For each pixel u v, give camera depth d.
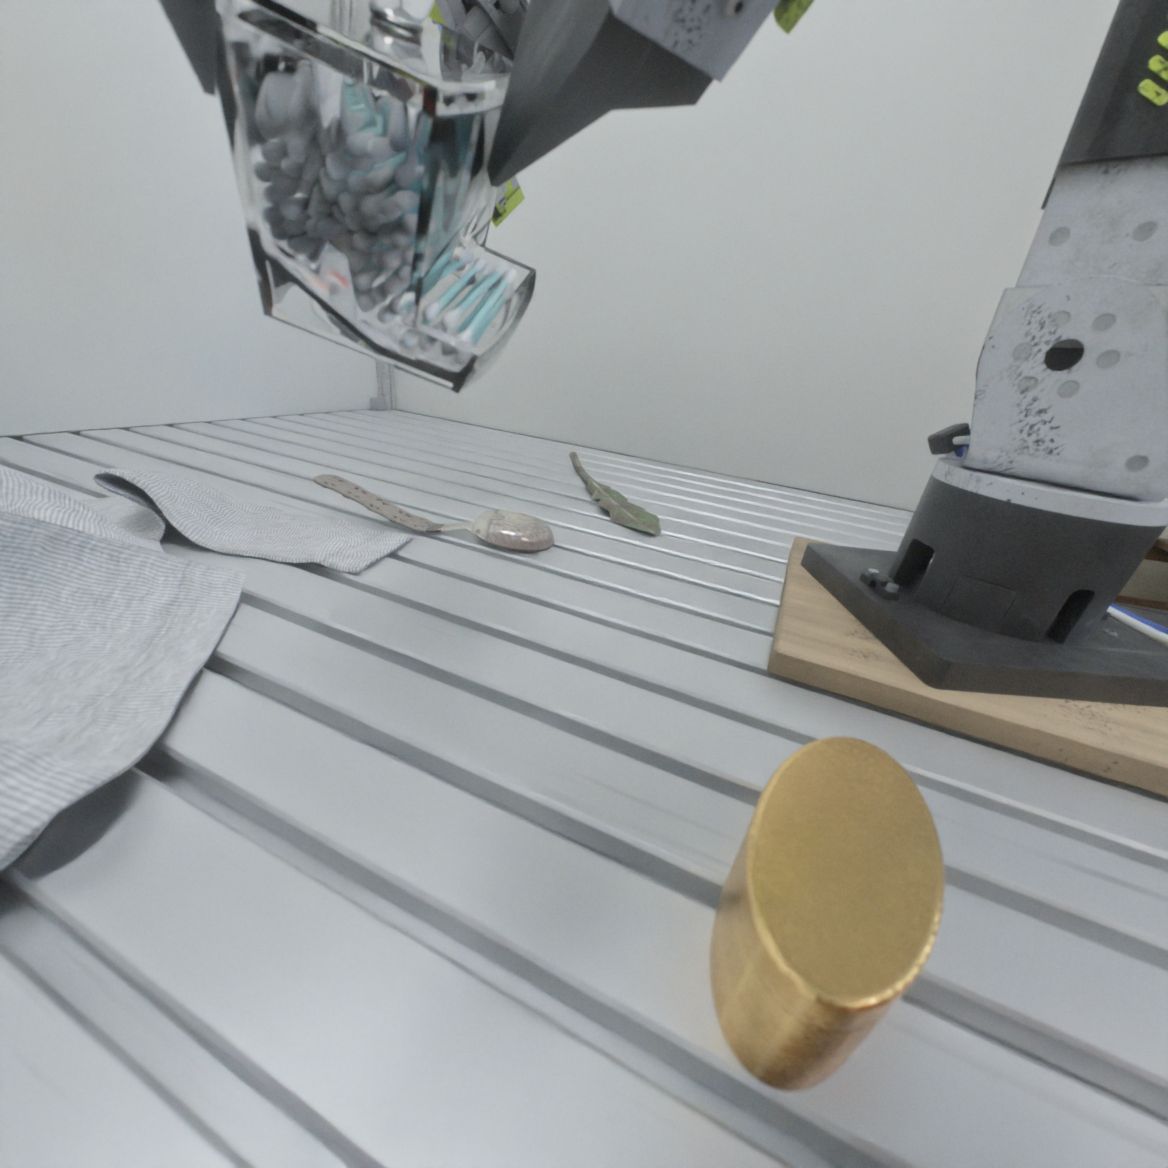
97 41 0.428
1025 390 0.216
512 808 0.168
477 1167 0.088
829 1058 0.095
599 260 0.618
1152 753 0.194
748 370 0.600
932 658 0.217
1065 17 0.408
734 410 0.623
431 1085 0.097
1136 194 0.185
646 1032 0.111
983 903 0.145
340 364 0.731
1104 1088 0.119
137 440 0.483
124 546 0.221
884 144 0.479
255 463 0.465
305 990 0.108
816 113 0.489
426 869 0.135
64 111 0.423
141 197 0.482
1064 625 0.237
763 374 0.595
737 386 0.611
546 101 0.133
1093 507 0.207
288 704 0.203
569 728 0.201
